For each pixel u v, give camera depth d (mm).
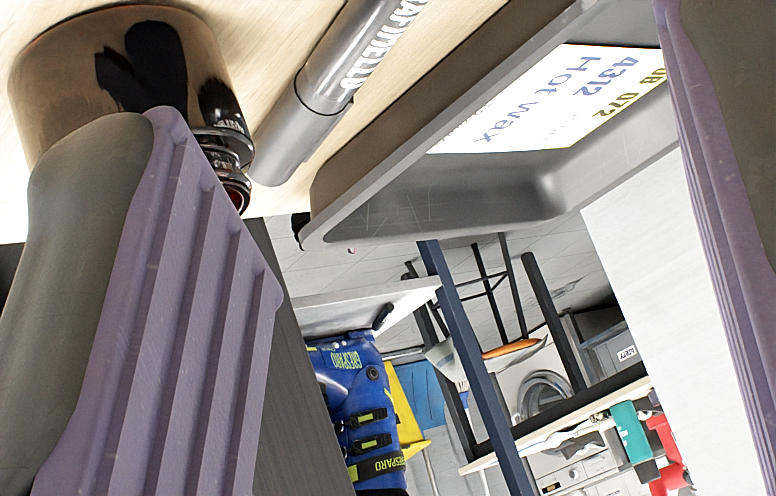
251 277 108
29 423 78
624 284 583
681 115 82
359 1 309
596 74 428
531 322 6201
